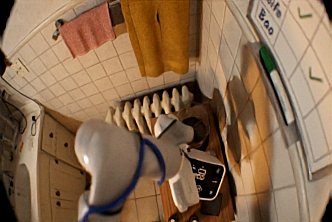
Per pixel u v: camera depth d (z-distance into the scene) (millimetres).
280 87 223
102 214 177
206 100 936
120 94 1067
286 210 246
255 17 276
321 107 142
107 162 172
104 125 199
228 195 627
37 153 774
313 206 158
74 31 518
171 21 591
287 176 250
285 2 173
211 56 679
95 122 212
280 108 225
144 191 1423
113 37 601
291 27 178
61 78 795
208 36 658
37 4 417
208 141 712
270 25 233
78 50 591
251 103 395
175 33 635
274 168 305
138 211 1357
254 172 419
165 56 765
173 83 1103
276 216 287
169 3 531
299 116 198
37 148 784
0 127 719
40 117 869
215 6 495
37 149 782
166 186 674
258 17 265
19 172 761
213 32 584
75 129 1296
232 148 603
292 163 225
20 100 784
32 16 442
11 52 491
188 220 610
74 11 531
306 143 182
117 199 180
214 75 692
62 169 1044
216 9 494
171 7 542
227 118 616
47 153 916
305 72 169
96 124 205
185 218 615
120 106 1018
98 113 1184
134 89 1061
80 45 576
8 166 734
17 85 677
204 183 470
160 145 292
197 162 457
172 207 638
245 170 489
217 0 464
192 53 911
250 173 449
